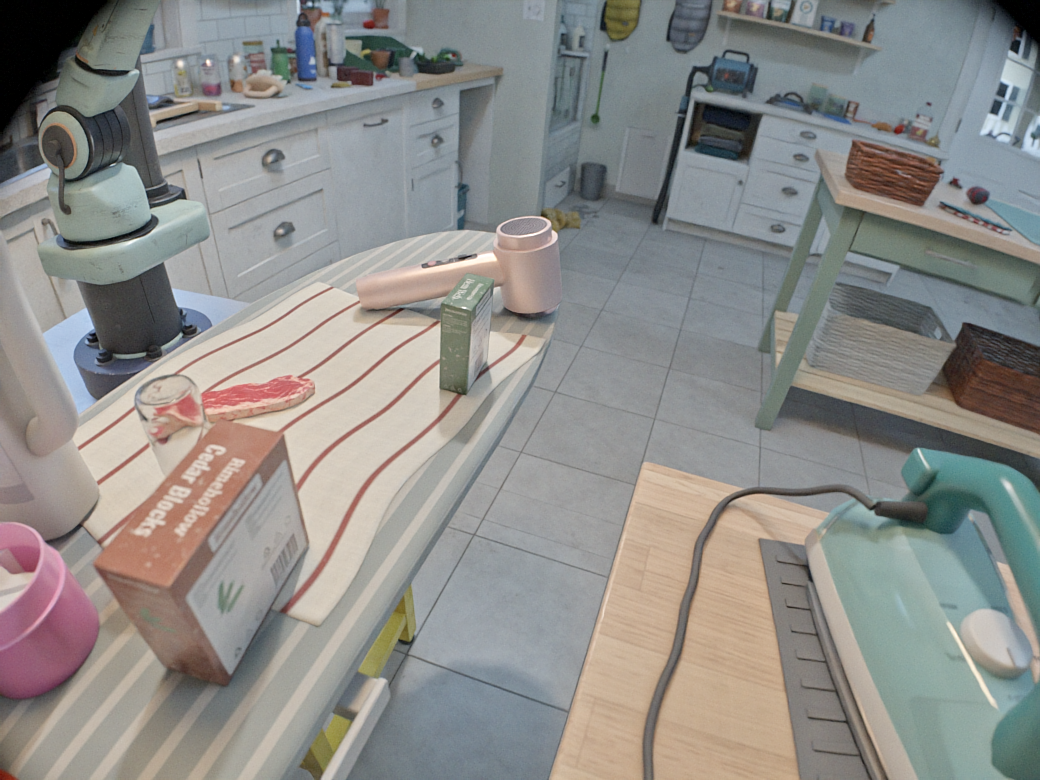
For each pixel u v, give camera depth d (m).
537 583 1.493
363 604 0.350
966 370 2.011
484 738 1.174
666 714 0.313
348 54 2.243
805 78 3.430
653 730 0.300
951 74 3.115
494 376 0.560
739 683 0.332
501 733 1.186
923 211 1.514
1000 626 0.269
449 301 0.474
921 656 0.279
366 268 0.723
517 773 1.127
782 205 3.485
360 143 2.050
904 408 1.979
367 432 0.475
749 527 0.433
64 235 0.518
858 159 1.548
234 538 0.279
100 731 0.267
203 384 0.501
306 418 0.480
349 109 1.909
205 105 1.477
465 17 2.848
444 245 0.809
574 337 2.536
